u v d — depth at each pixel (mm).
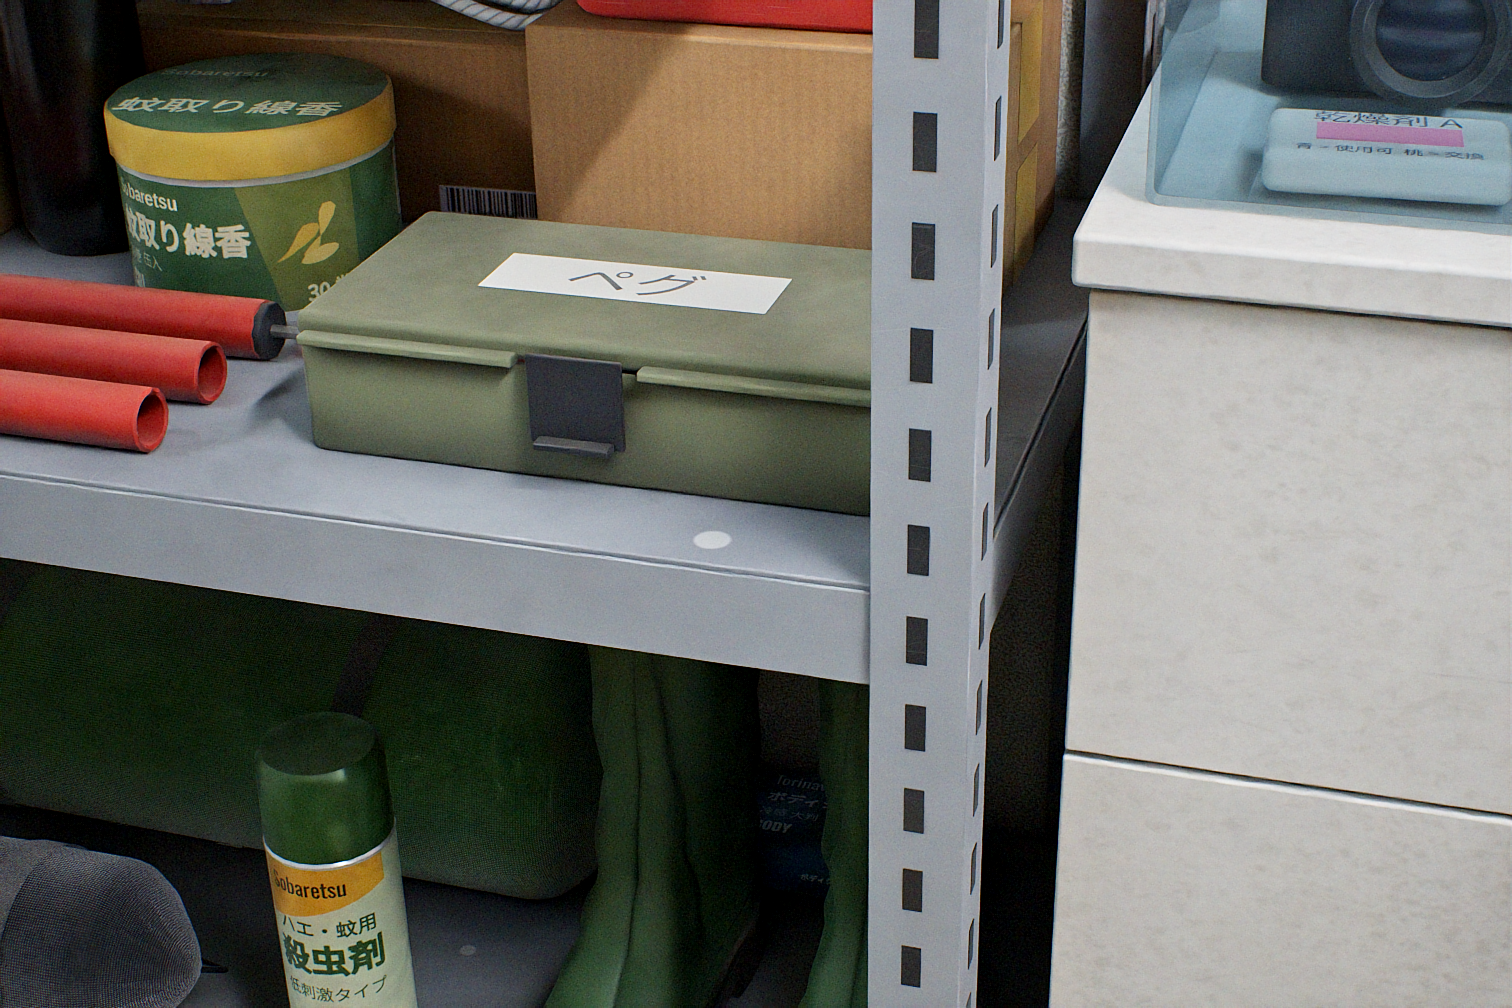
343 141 1010
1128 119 1141
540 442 853
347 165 1019
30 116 1078
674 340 843
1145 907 855
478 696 1237
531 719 1228
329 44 1114
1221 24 963
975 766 833
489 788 1222
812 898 1312
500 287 896
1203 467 762
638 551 821
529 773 1223
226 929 1296
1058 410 949
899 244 725
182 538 880
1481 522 740
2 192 1140
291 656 1272
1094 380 760
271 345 988
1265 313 730
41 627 1315
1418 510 745
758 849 1301
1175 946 859
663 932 1132
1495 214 739
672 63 993
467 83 1102
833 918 1114
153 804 1306
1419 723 782
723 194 1015
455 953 1272
